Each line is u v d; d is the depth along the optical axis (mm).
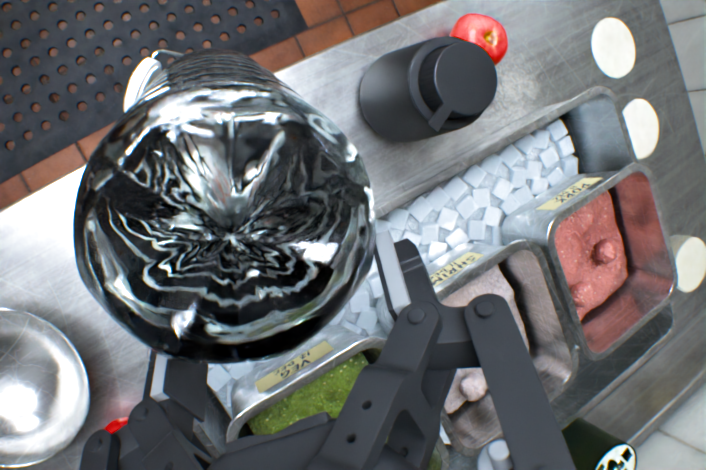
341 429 121
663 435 644
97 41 1199
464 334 139
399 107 468
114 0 1210
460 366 147
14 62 1138
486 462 114
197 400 177
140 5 1225
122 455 153
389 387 124
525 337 553
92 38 1194
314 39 1397
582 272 581
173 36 1261
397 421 138
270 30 1343
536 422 109
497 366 122
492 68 437
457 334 140
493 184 582
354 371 482
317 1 1386
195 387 179
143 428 152
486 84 437
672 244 716
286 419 470
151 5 1232
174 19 1266
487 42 529
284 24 1354
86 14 1182
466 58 427
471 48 428
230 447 137
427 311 143
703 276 731
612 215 574
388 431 121
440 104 430
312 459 116
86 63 1197
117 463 151
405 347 137
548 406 110
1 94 1136
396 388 123
